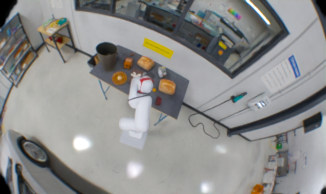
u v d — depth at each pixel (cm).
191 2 64.2
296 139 233.8
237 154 217.3
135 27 103.1
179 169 162.3
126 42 127.4
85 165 112.5
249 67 91.7
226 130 232.3
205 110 190.2
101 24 105.8
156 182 141.1
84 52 174.9
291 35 31.5
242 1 237.1
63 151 103.3
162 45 115.9
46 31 72.3
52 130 105.3
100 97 164.6
